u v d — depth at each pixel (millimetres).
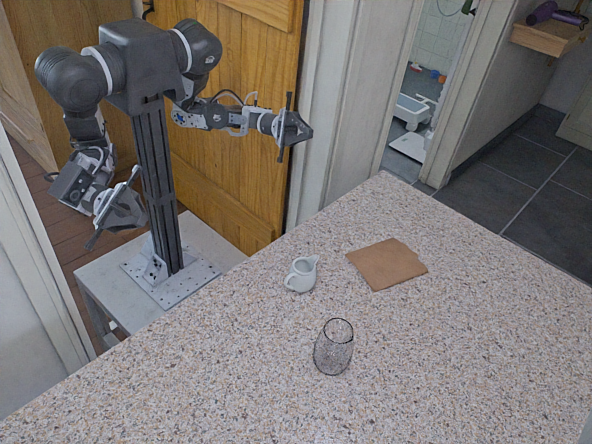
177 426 766
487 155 3092
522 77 2803
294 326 947
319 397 834
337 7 1164
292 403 819
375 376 879
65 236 2091
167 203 1195
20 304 848
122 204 768
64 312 927
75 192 741
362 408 827
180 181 2234
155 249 1330
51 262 850
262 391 831
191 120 1175
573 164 3128
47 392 786
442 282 1091
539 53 2805
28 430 736
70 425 749
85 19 1943
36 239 799
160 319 924
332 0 1165
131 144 2472
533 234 2485
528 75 2893
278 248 1118
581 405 881
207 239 1527
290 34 1281
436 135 2543
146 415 775
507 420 840
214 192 1988
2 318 834
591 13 3127
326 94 1328
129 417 769
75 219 2182
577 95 3209
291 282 991
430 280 1092
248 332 924
